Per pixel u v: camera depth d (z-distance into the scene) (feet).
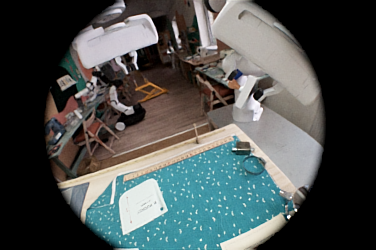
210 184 1.310
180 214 1.140
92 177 1.810
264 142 1.995
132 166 1.806
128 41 0.894
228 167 1.413
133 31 0.893
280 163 1.632
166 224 1.091
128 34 0.875
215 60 8.406
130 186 1.531
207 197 1.209
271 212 0.937
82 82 9.871
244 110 2.382
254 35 0.507
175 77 16.920
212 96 5.581
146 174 1.627
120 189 1.525
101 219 1.233
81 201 1.466
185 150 1.794
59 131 4.943
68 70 8.233
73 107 8.059
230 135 1.789
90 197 1.511
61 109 6.852
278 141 1.927
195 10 9.241
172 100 10.891
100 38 0.778
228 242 0.856
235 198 1.129
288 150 1.745
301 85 0.519
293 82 0.532
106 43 0.810
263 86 5.697
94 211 1.328
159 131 7.615
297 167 1.501
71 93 8.170
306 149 1.648
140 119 9.031
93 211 1.329
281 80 0.556
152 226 1.099
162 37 23.623
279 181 1.123
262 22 0.464
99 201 1.423
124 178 1.637
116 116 11.374
